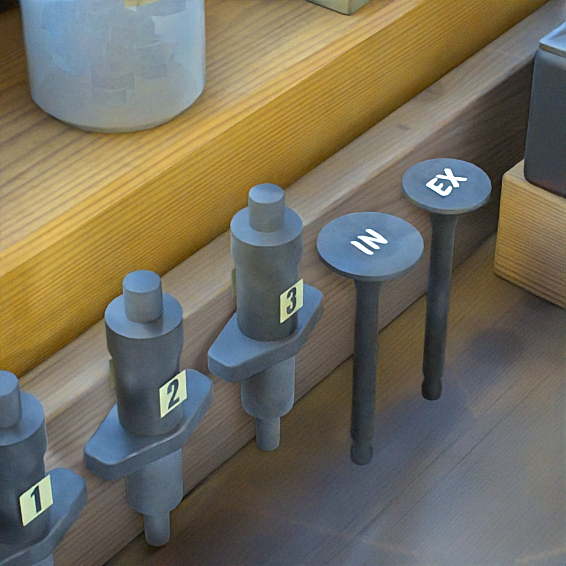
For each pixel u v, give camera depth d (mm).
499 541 678
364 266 614
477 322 788
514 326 786
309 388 744
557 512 691
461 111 759
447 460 714
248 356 573
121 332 516
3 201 622
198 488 699
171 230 668
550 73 730
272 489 699
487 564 668
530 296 804
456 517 688
